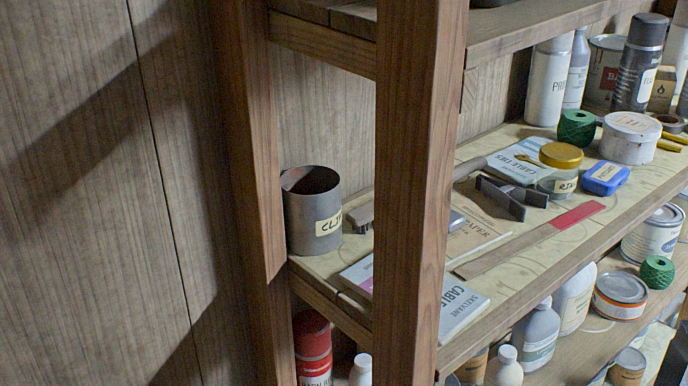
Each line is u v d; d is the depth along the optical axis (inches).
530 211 36.25
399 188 20.94
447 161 20.15
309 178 33.95
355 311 29.34
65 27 23.22
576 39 45.05
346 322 30.34
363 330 29.33
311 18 23.82
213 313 34.49
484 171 40.54
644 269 51.25
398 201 21.24
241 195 30.96
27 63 22.83
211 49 27.80
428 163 19.49
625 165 40.89
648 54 43.92
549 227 34.53
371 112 36.71
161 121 27.54
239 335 36.68
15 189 24.37
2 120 23.02
